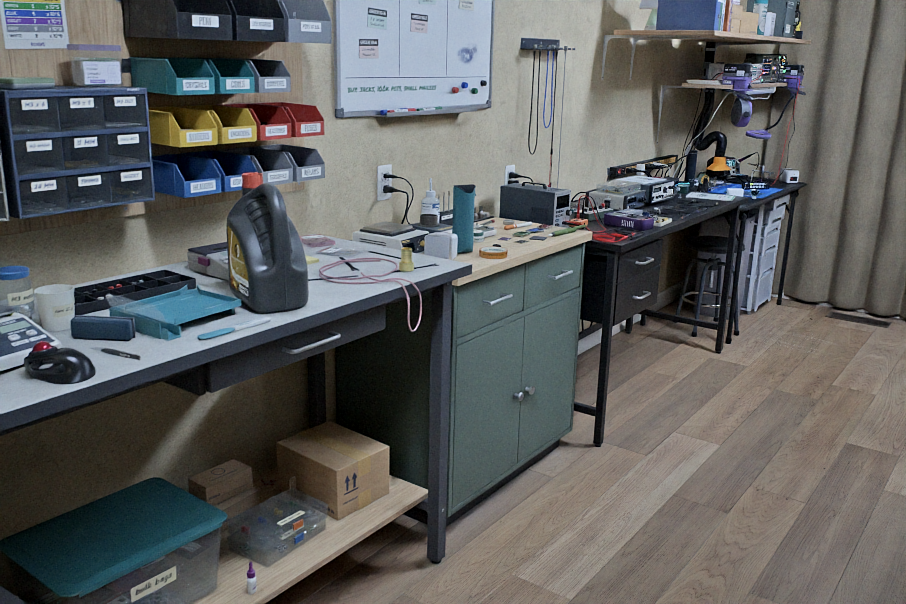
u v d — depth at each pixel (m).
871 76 4.694
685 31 3.551
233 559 2.100
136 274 2.045
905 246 4.803
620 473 3.021
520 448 2.876
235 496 2.275
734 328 4.567
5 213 1.634
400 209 2.874
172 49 2.033
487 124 3.206
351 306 1.862
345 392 2.725
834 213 4.997
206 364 1.622
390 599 2.294
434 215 2.778
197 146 2.143
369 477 2.347
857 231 4.909
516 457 2.865
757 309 5.055
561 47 3.548
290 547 2.157
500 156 3.321
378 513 2.325
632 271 3.152
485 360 2.580
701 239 4.547
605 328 3.084
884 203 4.831
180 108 2.029
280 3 2.055
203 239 2.226
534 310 2.775
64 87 1.766
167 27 1.825
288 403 2.604
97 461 2.089
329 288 1.963
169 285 1.877
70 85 1.844
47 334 1.495
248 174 1.823
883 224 4.838
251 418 2.488
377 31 2.605
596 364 4.087
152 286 1.914
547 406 2.985
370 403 2.667
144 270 2.084
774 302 5.210
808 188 5.048
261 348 1.718
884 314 4.911
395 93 2.727
